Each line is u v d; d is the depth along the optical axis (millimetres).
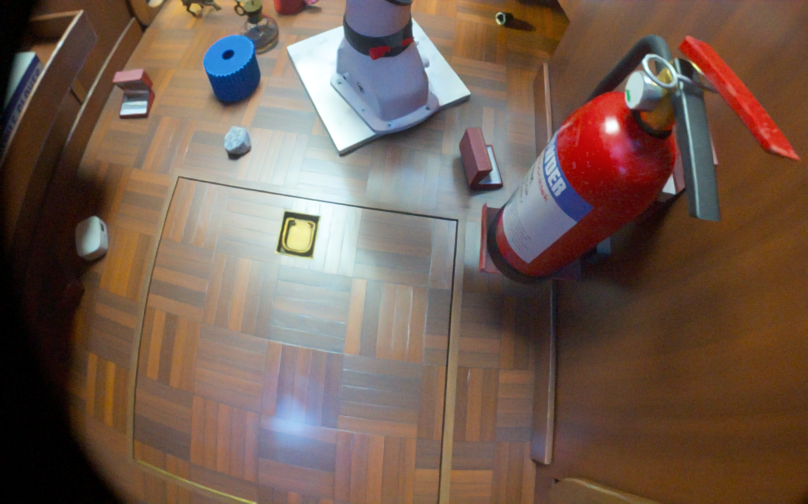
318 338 582
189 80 717
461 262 682
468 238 703
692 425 272
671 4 398
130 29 676
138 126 649
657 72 283
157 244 572
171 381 486
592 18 621
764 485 172
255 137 698
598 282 503
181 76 716
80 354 442
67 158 534
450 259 681
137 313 514
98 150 604
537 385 599
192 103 697
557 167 347
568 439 481
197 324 540
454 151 769
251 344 551
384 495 493
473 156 684
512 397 601
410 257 668
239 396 511
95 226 520
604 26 574
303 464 489
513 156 790
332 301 611
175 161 641
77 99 549
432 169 744
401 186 718
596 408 436
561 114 721
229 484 439
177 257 575
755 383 221
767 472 175
